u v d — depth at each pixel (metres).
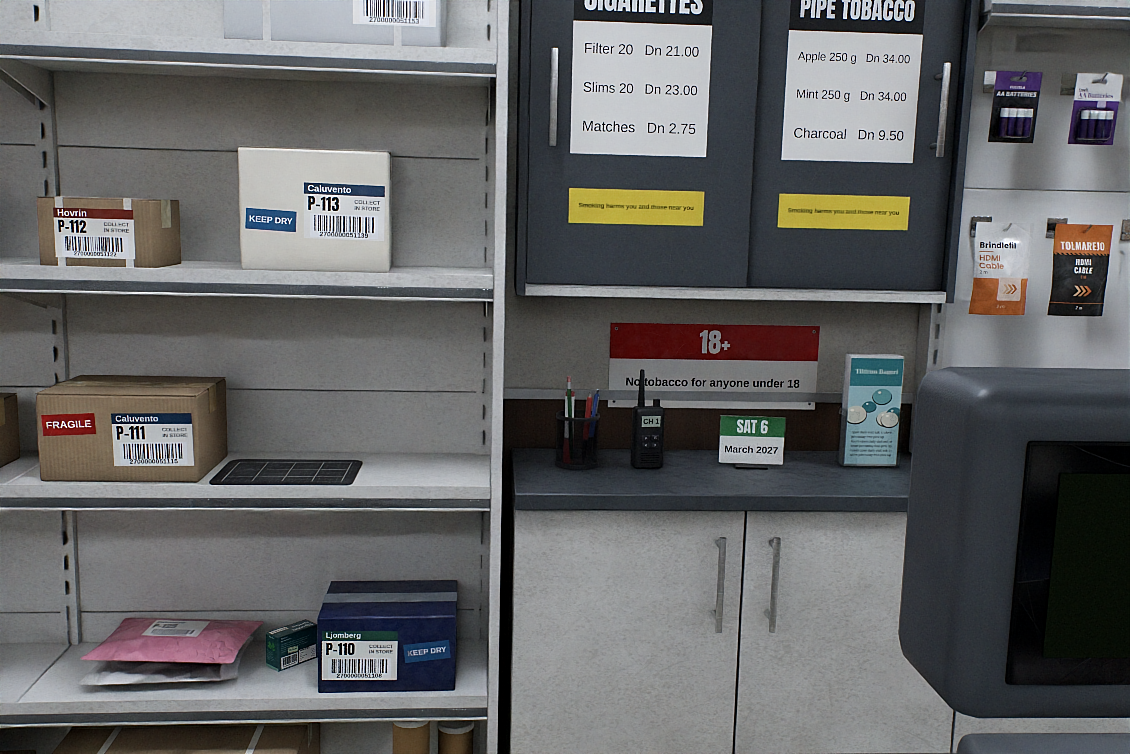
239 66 1.678
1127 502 0.255
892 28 1.885
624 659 1.870
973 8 1.871
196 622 1.987
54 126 1.917
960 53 1.901
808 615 1.881
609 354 2.103
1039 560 0.256
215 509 1.788
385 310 2.015
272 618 2.096
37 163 1.914
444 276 1.758
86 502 1.775
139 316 1.984
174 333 1.994
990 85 2.026
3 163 1.924
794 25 1.872
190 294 1.729
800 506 1.832
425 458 2.017
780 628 1.881
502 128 1.704
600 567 1.839
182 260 1.974
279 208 1.741
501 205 1.723
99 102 1.919
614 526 1.829
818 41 1.879
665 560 1.846
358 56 1.693
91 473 1.793
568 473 1.932
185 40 1.670
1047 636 0.259
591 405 1.947
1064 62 2.032
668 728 1.897
